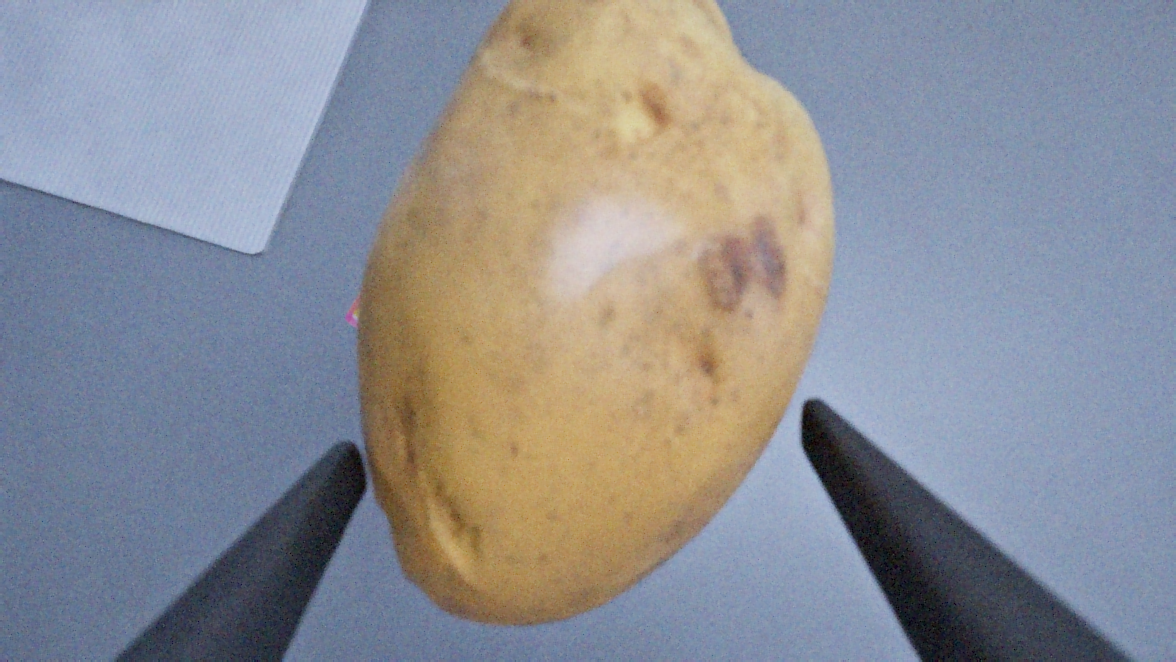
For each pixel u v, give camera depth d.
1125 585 0.292
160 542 0.312
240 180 0.342
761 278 0.084
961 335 0.316
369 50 0.358
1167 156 0.329
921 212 0.328
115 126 0.351
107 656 0.303
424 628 0.300
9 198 0.350
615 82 0.080
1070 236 0.323
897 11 0.350
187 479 0.317
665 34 0.085
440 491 0.083
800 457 0.308
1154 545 0.294
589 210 0.076
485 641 0.298
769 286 0.085
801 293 0.091
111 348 0.331
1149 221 0.323
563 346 0.075
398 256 0.086
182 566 0.309
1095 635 0.060
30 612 0.308
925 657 0.072
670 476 0.084
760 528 0.302
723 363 0.083
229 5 0.362
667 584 0.299
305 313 0.331
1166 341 0.311
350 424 0.319
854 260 0.325
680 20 0.088
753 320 0.084
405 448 0.088
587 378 0.076
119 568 0.310
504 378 0.076
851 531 0.091
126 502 0.316
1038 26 0.345
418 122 0.349
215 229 0.337
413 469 0.086
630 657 0.294
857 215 0.329
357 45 0.359
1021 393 0.309
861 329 0.318
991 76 0.341
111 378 0.328
